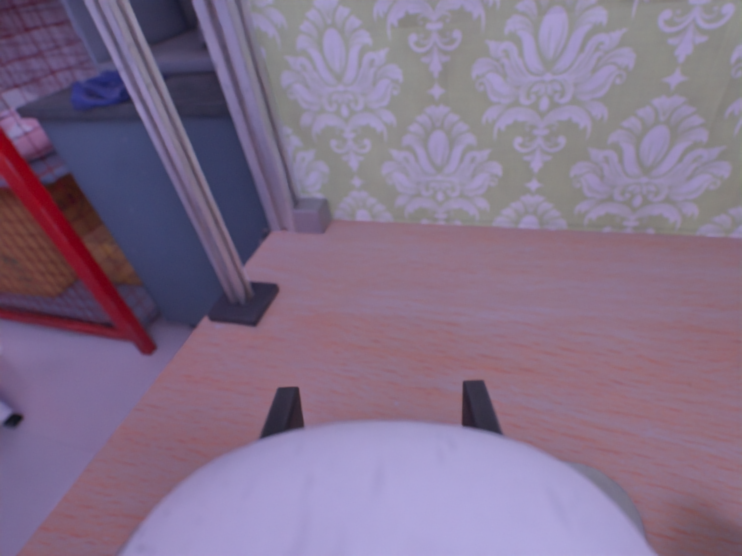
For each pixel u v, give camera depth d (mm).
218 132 918
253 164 537
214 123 906
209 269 1239
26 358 1596
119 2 302
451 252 516
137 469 351
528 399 353
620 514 54
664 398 339
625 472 301
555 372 369
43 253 1636
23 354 1615
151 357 1515
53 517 330
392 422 58
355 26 438
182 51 1132
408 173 530
